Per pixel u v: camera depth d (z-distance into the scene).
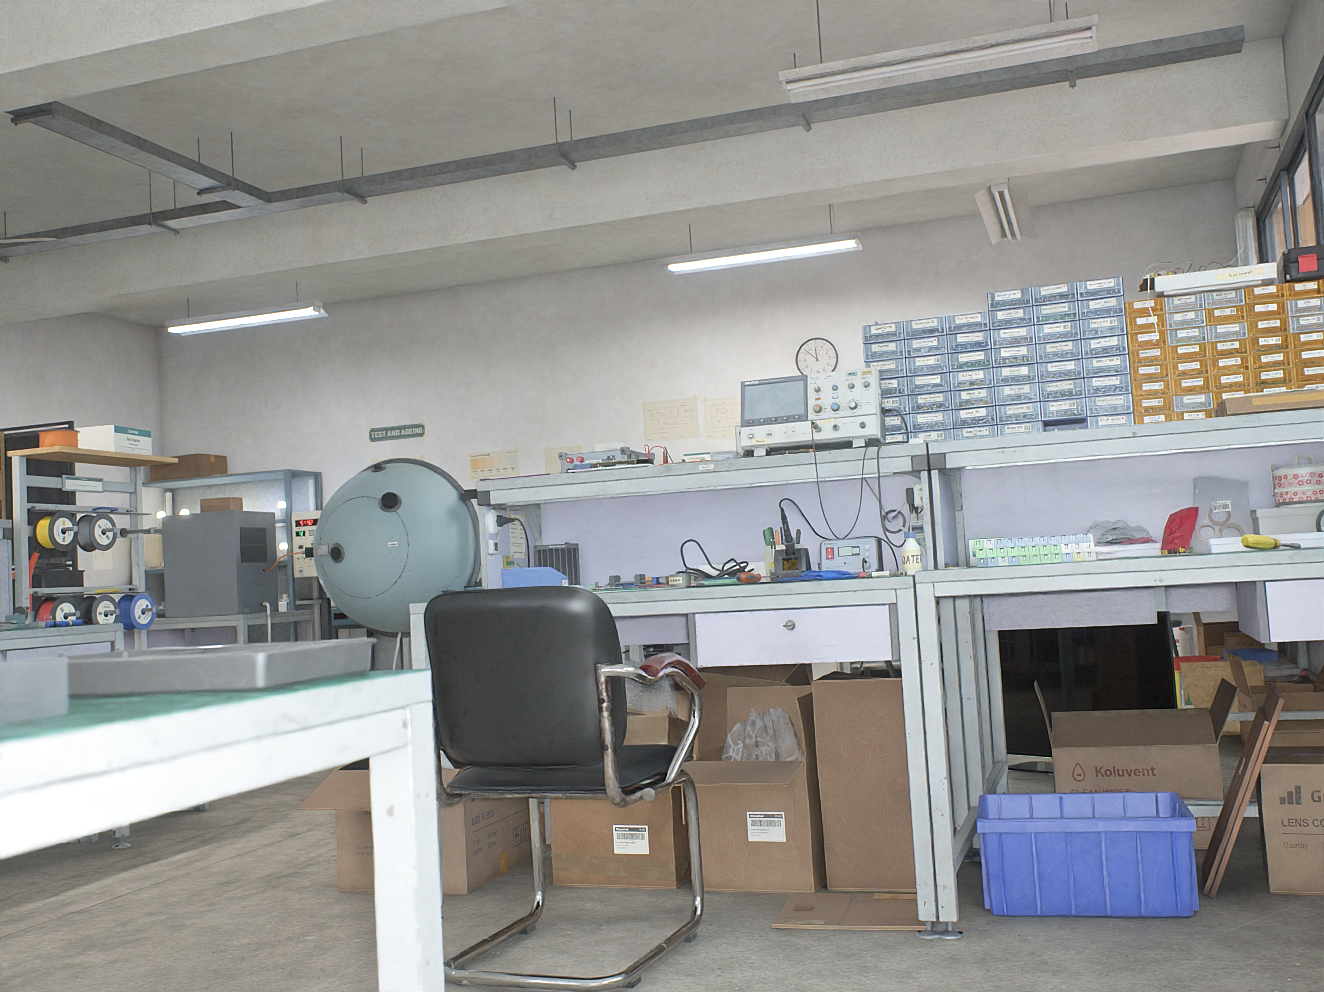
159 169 6.338
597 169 7.287
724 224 8.970
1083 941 2.828
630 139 6.337
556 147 6.434
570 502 4.080
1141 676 4.825
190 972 2.985
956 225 9.127
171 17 4.586
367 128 6.736
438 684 2.864
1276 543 2.929
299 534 10.152
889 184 6.864
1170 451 3.204
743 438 3.586
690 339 9.706
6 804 0.685
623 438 9.838
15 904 3.795
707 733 3.932
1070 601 3.965
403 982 1.069
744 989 2.634
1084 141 6.468
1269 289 3.334
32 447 8.045
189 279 8.122
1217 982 2.512
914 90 5.911
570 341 10.011
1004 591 2.909
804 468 3.489
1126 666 4.871
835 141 6.866
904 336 3.641
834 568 3.374
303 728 0.943
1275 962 2.612
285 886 3.827
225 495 10.905
